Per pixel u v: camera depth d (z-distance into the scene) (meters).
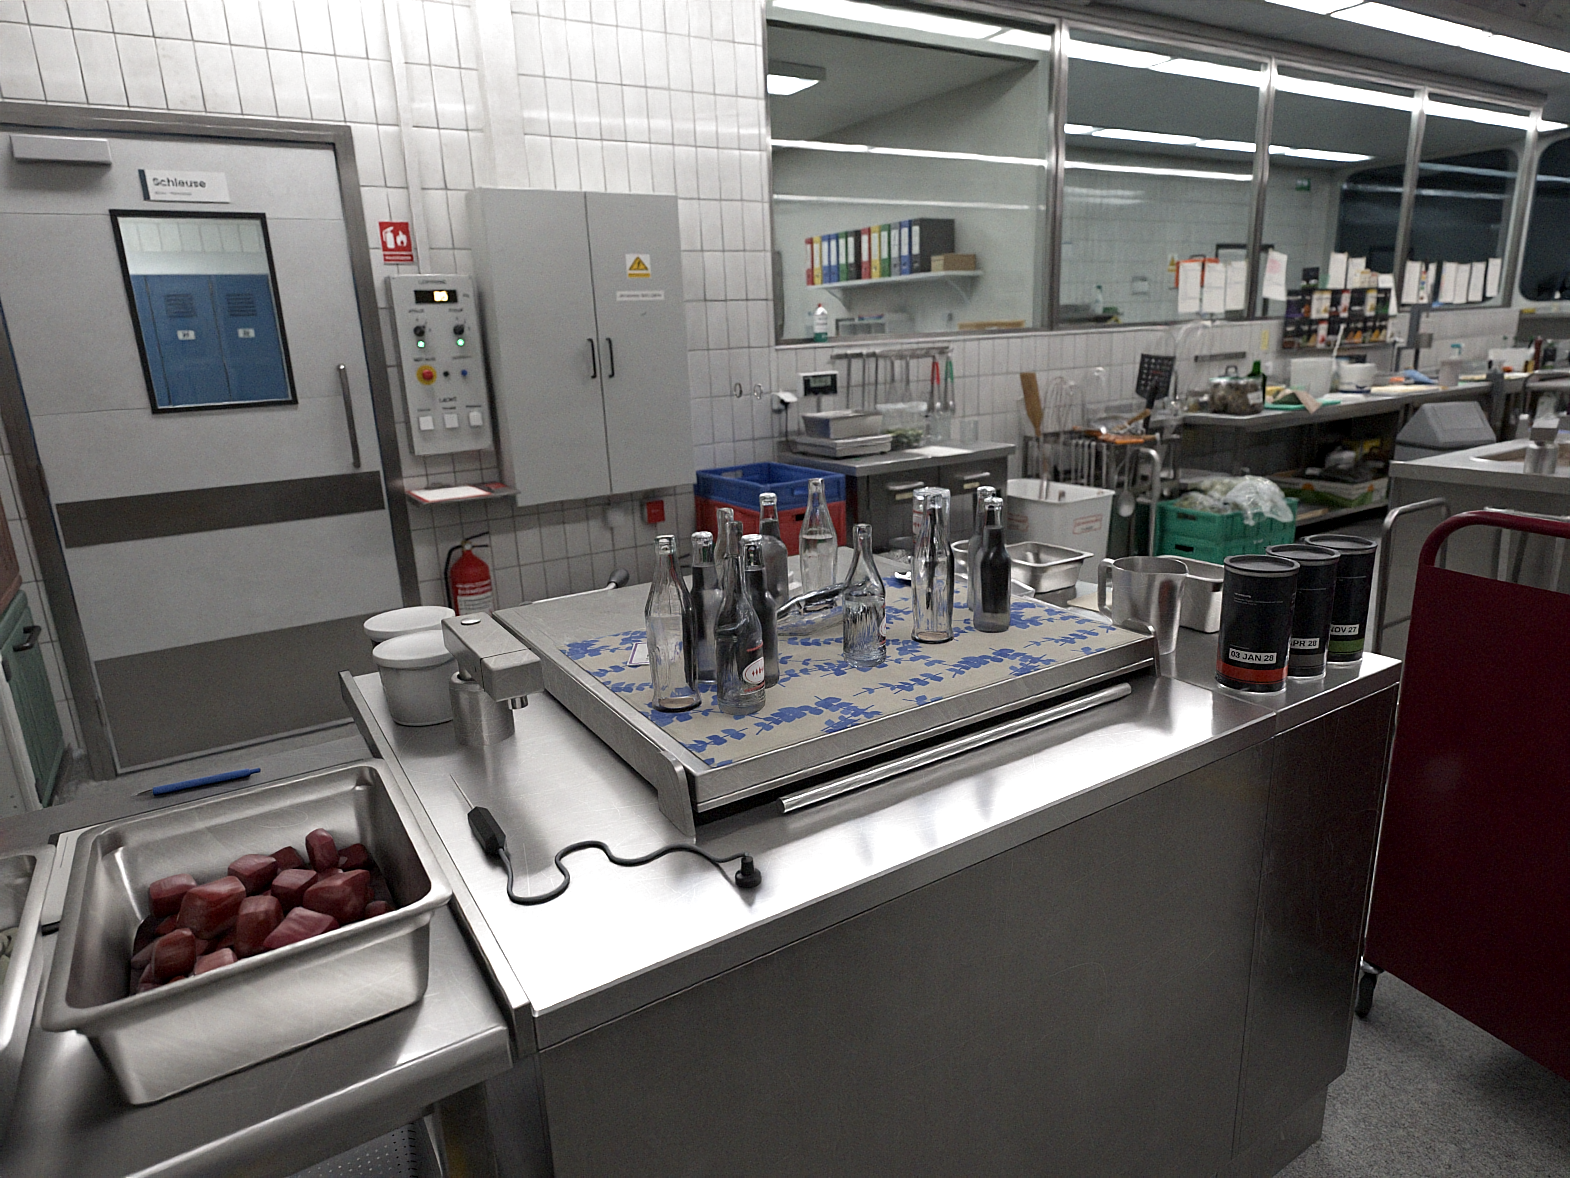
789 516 3.826
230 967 0.671
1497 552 2.965
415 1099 0.718
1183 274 5.894
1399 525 3.196
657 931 0.857
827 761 1.106
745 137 4.063
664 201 3.705
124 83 2.942
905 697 1.193
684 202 3.978
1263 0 5.079
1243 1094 1.444
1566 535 1.474
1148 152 9.803
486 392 3.602
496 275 3.429
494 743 1.271
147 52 2.955
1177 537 4.778
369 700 1.444
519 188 3.411
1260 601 1.289
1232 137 9.144
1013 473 5.318
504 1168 1.040
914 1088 1.027
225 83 3.074
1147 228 10.046
